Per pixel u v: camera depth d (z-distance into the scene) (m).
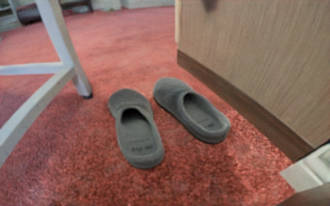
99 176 0.276
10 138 0.201
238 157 0.298
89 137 0.347
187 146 0.325
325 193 0.132
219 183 0.259
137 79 0.520
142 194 0.249
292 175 0.234
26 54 0.786
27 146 0.325
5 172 0.269
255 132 0.343
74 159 0.303
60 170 0.282
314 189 0.175
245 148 0.313
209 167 0.286
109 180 0.270
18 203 0.220
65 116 0.399
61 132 0.358
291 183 0.238
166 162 0.298
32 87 0.514
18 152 0.310
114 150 0.321
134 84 0.499
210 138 0.300
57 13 0.261
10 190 0.239
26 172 0.274
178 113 0.351
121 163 0.298
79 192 0.249
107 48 0.746
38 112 0.260
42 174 0.273
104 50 0.728
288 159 0.283
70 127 0.370
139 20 1.227
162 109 0.411
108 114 0.402
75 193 0.247
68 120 0.388
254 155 0.298
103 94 0.465
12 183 0.251
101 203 0.235
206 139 0.306
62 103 0.440
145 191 0.254
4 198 0.223
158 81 0.436
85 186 0.259
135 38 0.845
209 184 0.259
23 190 0.242
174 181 0.267
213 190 0.250
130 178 0.273
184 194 0.247
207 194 0.245
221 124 0.341
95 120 0.387
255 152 0.304
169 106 0.370
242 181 0.258
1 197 0.224
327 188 0.144
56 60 0.677
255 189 0.243
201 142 0.331
